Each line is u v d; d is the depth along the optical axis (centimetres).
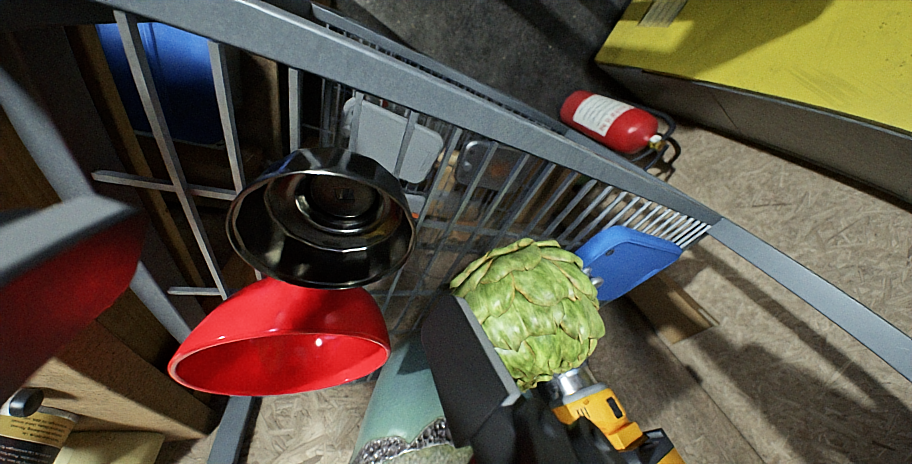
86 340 11.6
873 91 32.0
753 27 46.3
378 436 18.0
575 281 13.8
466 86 42.4
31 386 11.0
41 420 12.4
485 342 6.3
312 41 7.7
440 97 10.1
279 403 33.3
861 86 33.2
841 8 35.3
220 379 12.6
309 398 35.2
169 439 24.6
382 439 17.5
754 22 46.2
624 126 74.4
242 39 7.2
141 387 16.0
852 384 48.8
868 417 45.3
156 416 18.2
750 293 68.6
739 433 64.3
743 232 27.3
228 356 13.3
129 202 10.7
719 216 28.4
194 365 11.1
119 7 5.9
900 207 46.8
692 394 70.2
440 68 39.3
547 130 13.5
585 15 80.1
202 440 27.1
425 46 75.2
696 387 73.6
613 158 44.0
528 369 12.6
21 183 12.0
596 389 26.5
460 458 15.5
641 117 71.8
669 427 57.1
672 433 56.0
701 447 55.6
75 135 7.8
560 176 93.3
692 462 51.4
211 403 30.1
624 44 73.3
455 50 78.1
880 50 31.4
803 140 51.9
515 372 13.0
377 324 13.1
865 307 18.7
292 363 16.3
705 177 83.0
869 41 32.5
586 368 29.5
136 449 19.5
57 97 7.0
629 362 70.7
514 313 13.3
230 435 26.7
